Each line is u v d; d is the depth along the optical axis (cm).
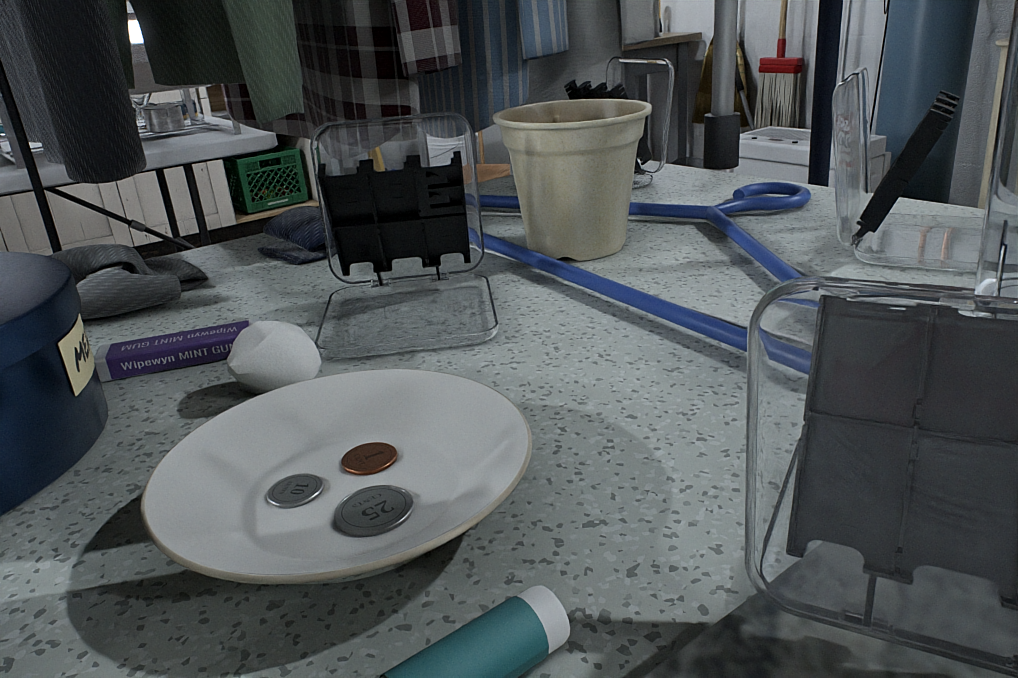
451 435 27.6
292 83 55.0
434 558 23.4
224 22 65.8
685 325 36.3
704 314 38.3
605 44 78.8
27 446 27.6
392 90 66.6
